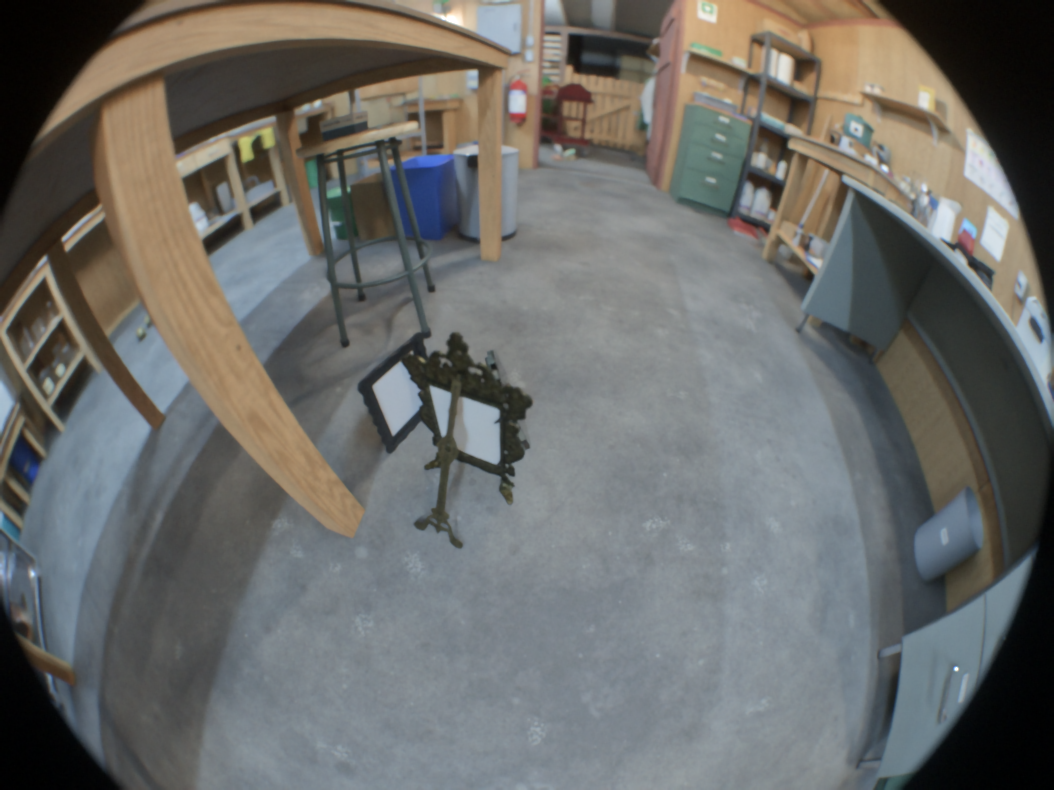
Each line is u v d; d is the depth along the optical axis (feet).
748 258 5.392
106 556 1.428
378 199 4.480
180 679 1.060
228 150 4.712
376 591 1.847
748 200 6.593
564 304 3.792
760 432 2.670
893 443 2.520
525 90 6.500
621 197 7.071
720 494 2.293
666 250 5.062
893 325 2.882
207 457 2.361
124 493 1.935
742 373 3.172
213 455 2.382
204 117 1.487
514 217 4.769
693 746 1.136
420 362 1.753
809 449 2.531
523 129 7.775
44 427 2.039
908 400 2.680
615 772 1.100
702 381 3.067
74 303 1.076
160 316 0.658
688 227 6.078
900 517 1.877
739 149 5.506
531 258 4.533
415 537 2.101
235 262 5.207
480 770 1.145
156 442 2.400
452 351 1.589
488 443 2.056
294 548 1.965
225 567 1.773
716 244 5.616
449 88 6.989
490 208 3.862
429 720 1.347
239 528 1.993
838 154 2.355
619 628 1.728
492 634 1.722
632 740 1.240
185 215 0.585
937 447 1.930
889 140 1.752
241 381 1.029
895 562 1.586
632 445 2.590
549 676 1.554
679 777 0.994
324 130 1.819
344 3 0.562
